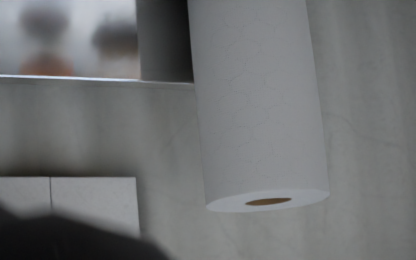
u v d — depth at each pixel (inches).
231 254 34.15
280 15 29.54
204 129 31.58
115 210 31.87
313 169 28.59
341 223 36.80
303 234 35.94
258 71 28.83
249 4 29.42
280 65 29.00
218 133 28.99
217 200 28.78
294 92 28.96
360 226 37.12
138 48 32.60
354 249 36.53
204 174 29.78
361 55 40.04
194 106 35.72
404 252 37.66
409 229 37.93
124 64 32.20
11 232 2.00
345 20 40.46
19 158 32.08
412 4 41.80
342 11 40.54
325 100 38.14
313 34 38.93
